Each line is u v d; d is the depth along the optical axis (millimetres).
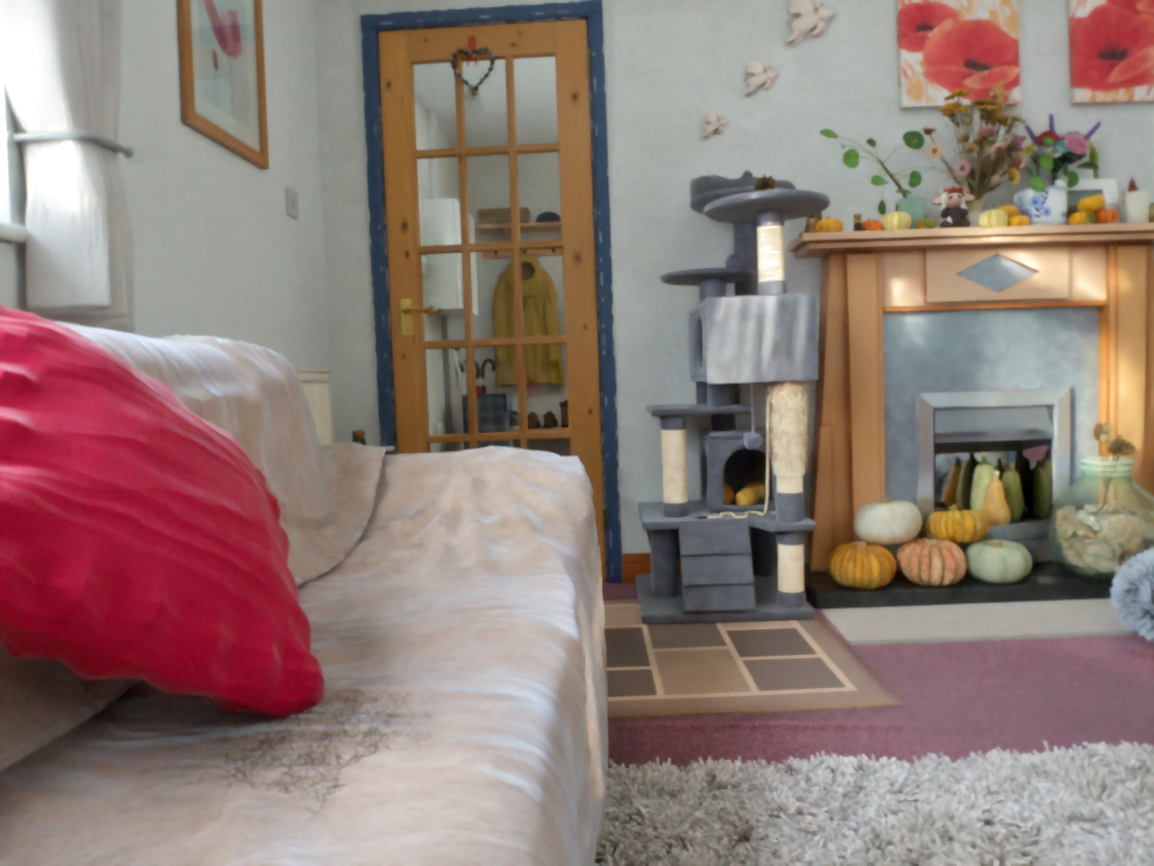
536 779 648
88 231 1328
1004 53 2638
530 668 890
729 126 2726
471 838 537
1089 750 1409
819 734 1579
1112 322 2595
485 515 1476
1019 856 1107
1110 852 1088
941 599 2410
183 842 538
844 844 1148
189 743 696
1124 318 2581
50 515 589
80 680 726
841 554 2469
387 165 2781
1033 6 2658
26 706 664
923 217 2585
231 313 2101
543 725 760
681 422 2438
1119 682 1754
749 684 1836
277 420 1333
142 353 1037
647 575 2781
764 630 2223
